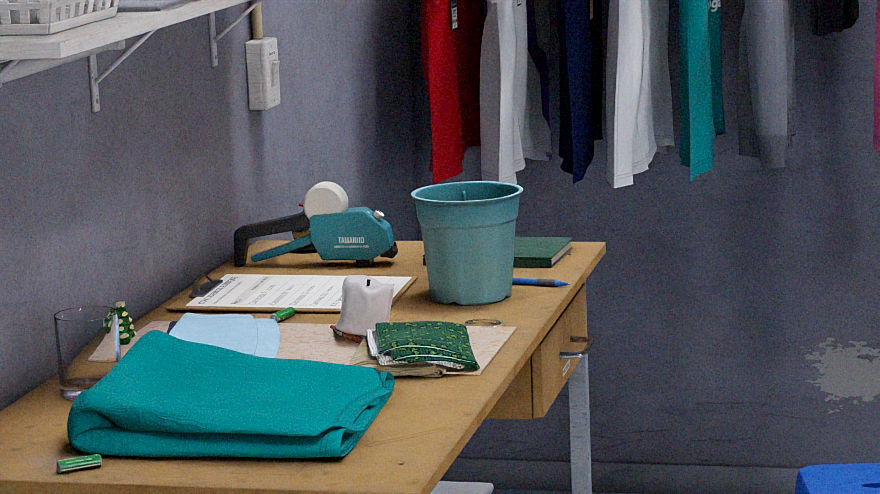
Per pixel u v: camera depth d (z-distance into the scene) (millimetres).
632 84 4052
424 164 4718
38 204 2752
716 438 4695
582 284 3402
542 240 3422
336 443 2355
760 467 4679
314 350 2841
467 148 4688
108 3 2519
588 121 4141
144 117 3116
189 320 2974
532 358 3042
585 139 4127
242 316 2995
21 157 2701
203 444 2385
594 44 4375
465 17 4324
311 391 2580
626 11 4035
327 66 4040
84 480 2332
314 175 3960
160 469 2360
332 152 4076
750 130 4089
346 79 4169
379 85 4413
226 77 3471
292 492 2270
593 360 4723
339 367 2613
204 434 2398
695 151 4062
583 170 4113
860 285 4550
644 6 4115
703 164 4072
